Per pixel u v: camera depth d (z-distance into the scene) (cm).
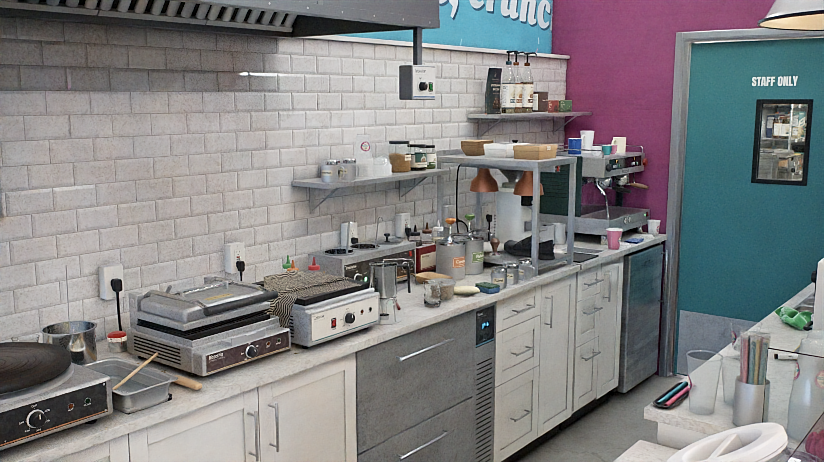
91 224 279.4
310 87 354.4
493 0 480.6
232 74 320.4
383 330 298.2
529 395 391.9
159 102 295.7
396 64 398.5
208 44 310.0
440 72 427.4
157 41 292.5
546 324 394.5
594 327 441.4
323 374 274.2
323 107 361.9
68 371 211.9
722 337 499.6
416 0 277.1
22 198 259.6
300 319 272.2
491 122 471.1
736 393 210.3
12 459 191.8
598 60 521.4
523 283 373.8
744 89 473.0
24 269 262.5
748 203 480.0
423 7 280.5
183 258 311.3
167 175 301.6
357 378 288.6
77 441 202.5
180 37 299.9
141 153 291.9
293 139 349.9
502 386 369.4
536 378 394.4
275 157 342.5
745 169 478.5
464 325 339.5
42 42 259.9
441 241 379.5
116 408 221.2
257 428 247.4
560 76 530.1
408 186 416.2
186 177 308.4
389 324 306.1
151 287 301.0
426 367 321.0
